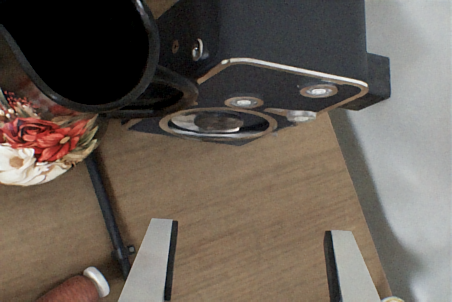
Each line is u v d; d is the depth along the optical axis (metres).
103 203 0.521
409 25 0.627
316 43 0.446
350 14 0.463
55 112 0.400
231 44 0.426
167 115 0.514
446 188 0.638
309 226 0.602
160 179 0.552
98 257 0.520
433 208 0.654
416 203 0.668
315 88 0.459
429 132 0.638
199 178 0.567
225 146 0.582
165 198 0.551
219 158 0.578
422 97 0.635
